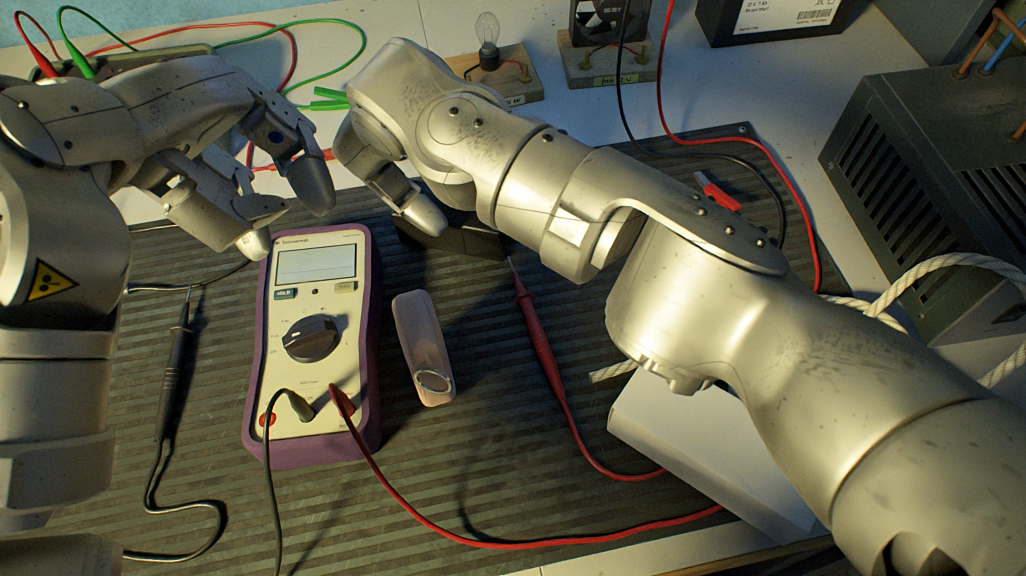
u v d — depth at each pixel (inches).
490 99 12.23
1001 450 6.35
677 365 10.32
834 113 24.89
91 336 9.14
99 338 9.28
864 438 7.14
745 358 9.66
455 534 16.10
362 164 16.12
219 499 17.10
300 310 18.51
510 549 16.25
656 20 28.44
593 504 16.79
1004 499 5.99
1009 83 19.55
